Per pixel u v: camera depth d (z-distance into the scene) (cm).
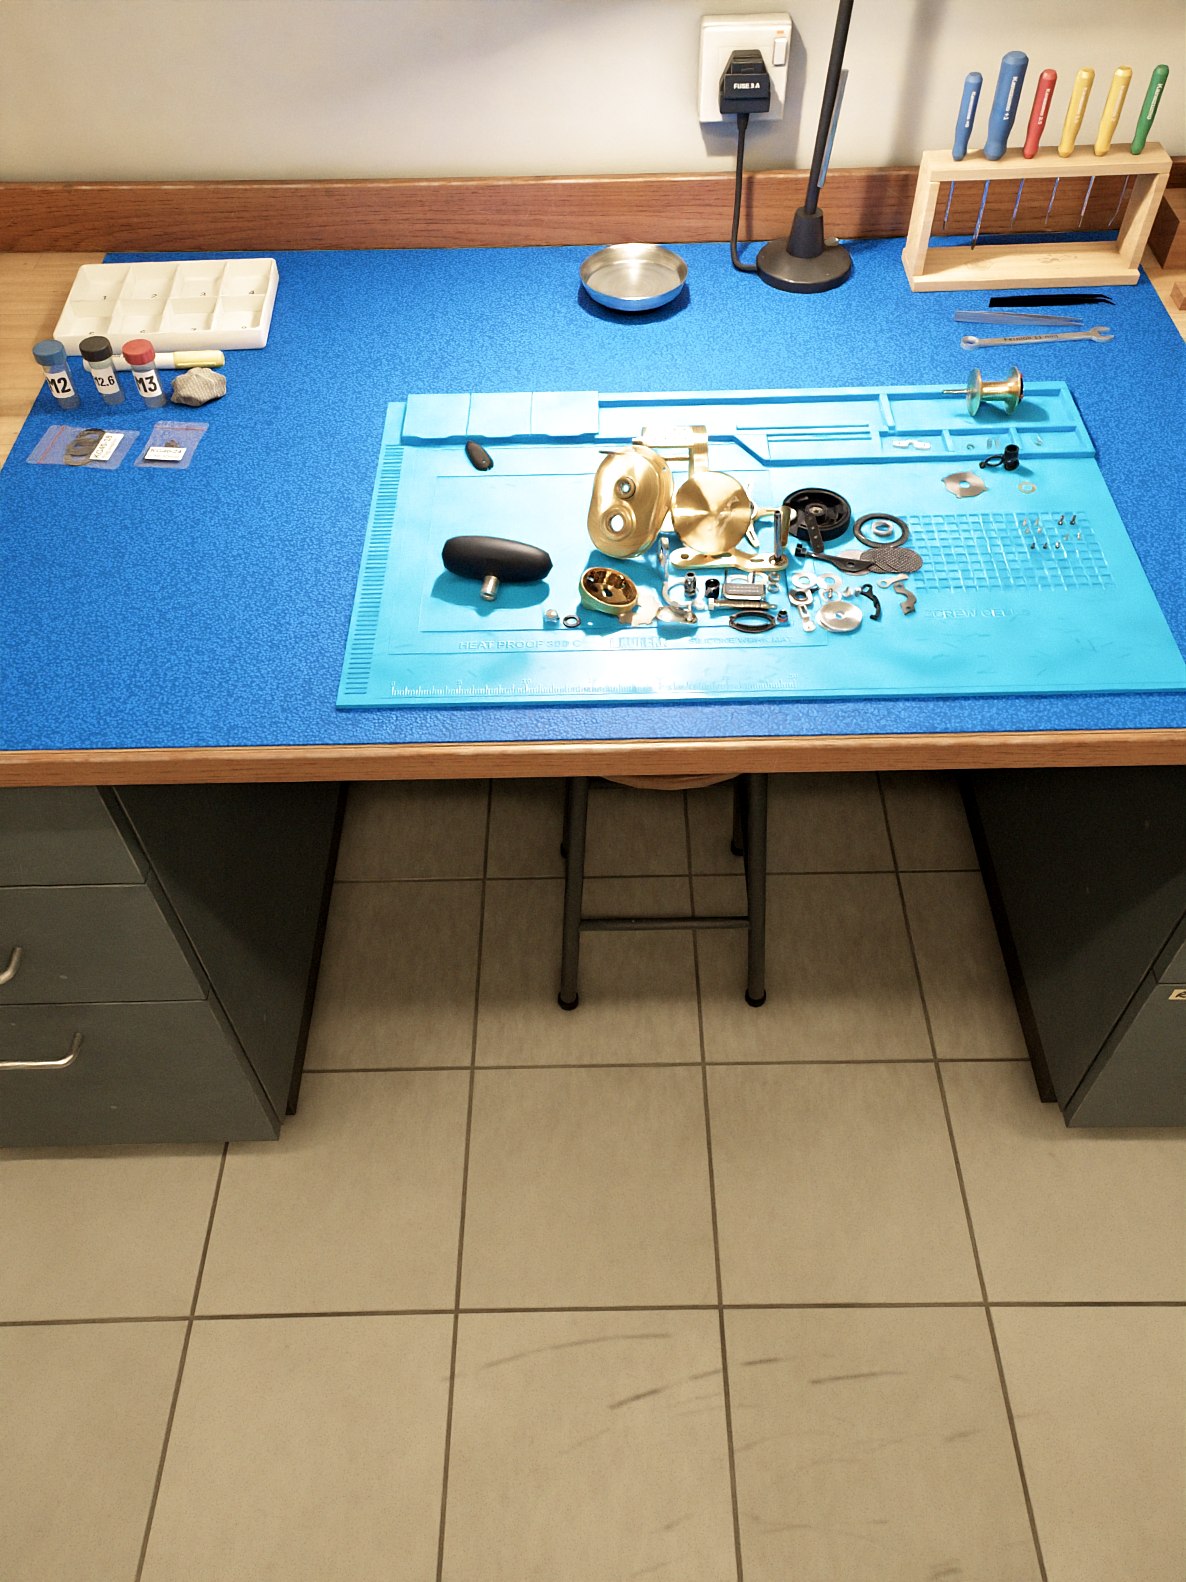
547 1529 127.4
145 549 103.5
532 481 108.1
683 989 167.2
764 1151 152.5
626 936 172.8
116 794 99.6
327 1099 157.9
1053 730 89.0
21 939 112.0
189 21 120.9
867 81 125.5
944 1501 128.5
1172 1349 137.6
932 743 88.6
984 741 88.6
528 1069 160.1
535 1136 154.2
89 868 103.9
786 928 173.2
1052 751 89.2
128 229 134.1
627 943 172.1
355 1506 129.1
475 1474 130.7
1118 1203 147.9
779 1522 127.5
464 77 124.7
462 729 89.9
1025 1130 153.8
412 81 125.0
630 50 123.0
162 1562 126.4
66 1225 148.3
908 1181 149.8
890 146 130.3
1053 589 97.9
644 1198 149.0
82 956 114.4
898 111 127.7
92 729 90.4
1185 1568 124.8
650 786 127.9
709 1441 132.3
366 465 110.6
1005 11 121.1
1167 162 119.7
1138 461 108.9
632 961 170.2
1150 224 123.9
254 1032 136.0
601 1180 150.5
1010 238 134.5
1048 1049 150.0
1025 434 111.1
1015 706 90.4
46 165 131.1
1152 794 120.0
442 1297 142.1
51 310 128.5
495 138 129.2
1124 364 118.6
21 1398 136.4
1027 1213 147.2
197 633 96.8
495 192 131.3
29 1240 147.3
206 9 120.2
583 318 125.9
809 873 179.4
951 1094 156.9
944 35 122.5
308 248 135.7
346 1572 125.5
